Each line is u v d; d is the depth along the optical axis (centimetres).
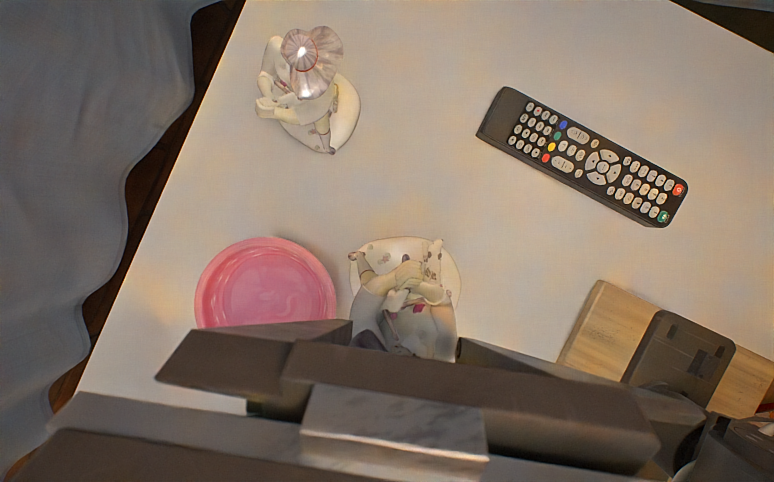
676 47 32.5
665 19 32.4
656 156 33.1
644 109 32.8
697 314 34.0
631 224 33.4
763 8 32.2
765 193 33.3
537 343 34.0
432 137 32.9
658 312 32.4
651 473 32.4
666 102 32.8
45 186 25.2
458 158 33.0
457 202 33.2
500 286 33.7
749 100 32.8
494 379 5.1
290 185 33.1
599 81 32.7
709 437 23.2
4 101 19.7
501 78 32.6
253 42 32.3
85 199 28.6
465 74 32.6
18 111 20.7
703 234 33.5
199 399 34.2
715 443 22.5
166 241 33.3
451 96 32.7
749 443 21.3
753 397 33.1
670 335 32.1
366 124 32.8
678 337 31.7
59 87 22.0
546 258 33.6
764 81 32.8
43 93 21.4
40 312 29.2
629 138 33.0
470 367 5.2
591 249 33.6
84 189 28.5
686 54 32.6
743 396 33.1
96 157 28.3
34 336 29.0
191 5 31.2
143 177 51.9
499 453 5.1
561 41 32.4
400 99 32.7
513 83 32.6
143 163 50.5
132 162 32.3
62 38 20.0
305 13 32.2
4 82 19.2
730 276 33.8
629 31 32.4
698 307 33.9
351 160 33.0
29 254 24.3
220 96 32.6
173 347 33.9
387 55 32.4
